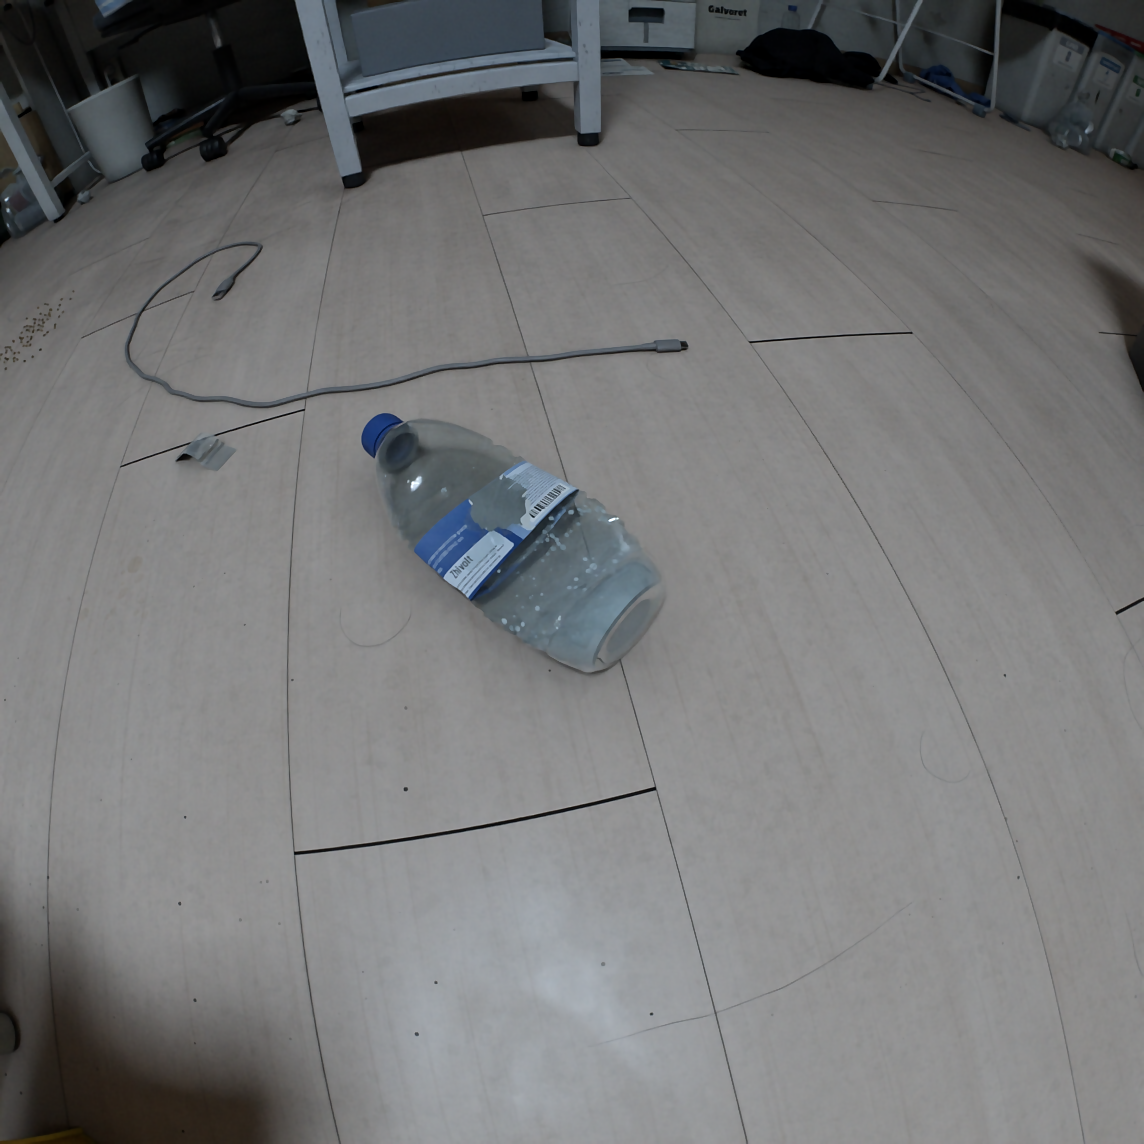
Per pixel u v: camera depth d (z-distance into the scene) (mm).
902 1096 164
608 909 229
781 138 757
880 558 316
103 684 297
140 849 244
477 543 299
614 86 973
